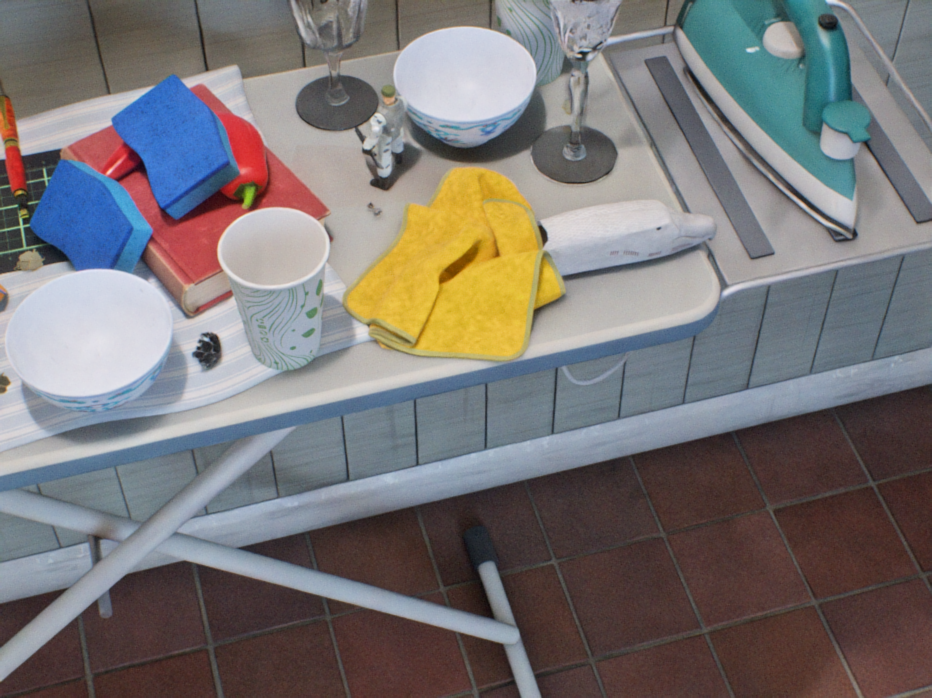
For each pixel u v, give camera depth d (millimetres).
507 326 1237
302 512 2135
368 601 1852
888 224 1341
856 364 2267
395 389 1212
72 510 1577
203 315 1247
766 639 2072
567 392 2119
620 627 2082
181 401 1193
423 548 2156
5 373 1209
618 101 1409
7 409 1187
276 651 2056
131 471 1983
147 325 1201
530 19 1351
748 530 2178
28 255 1281
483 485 2210
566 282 1273
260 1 1499
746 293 2064
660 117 1423
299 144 1371
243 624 2080
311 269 1196
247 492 2086
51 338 1196
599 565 2141
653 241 1259
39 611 2090
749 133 1374
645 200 1269
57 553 2064
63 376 1189
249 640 2066
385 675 2035
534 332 1240
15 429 1175
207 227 1256
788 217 1345
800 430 2286
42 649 2055
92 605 2097
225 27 1510
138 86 1534
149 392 1198
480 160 1360
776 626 2085
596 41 1240
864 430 2287
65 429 1176
